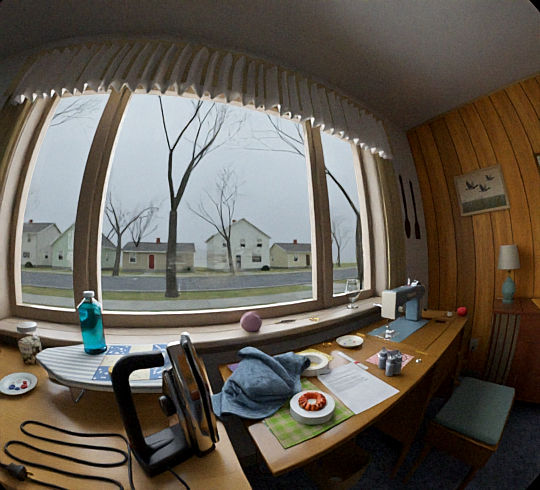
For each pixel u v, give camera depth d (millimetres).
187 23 635
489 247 930
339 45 812
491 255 912
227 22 674
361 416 296
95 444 148
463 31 363
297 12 614
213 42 789
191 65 636
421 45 622
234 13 618
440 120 1204
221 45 809
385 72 949
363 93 1213
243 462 627
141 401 311
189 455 187
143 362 198
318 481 469
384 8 471
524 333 426
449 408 394
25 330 269
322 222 1037
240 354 488
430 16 395
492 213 899
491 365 570
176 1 476
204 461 187
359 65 945
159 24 592
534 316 389
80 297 542
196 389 226
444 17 352
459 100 932
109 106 635
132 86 540
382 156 1129
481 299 958
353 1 485
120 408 157
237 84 695
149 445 172
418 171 1528
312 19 652
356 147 1285
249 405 358
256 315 710
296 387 420
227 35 767
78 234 575
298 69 1028
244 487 144
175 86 593
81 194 586
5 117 278
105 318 594
